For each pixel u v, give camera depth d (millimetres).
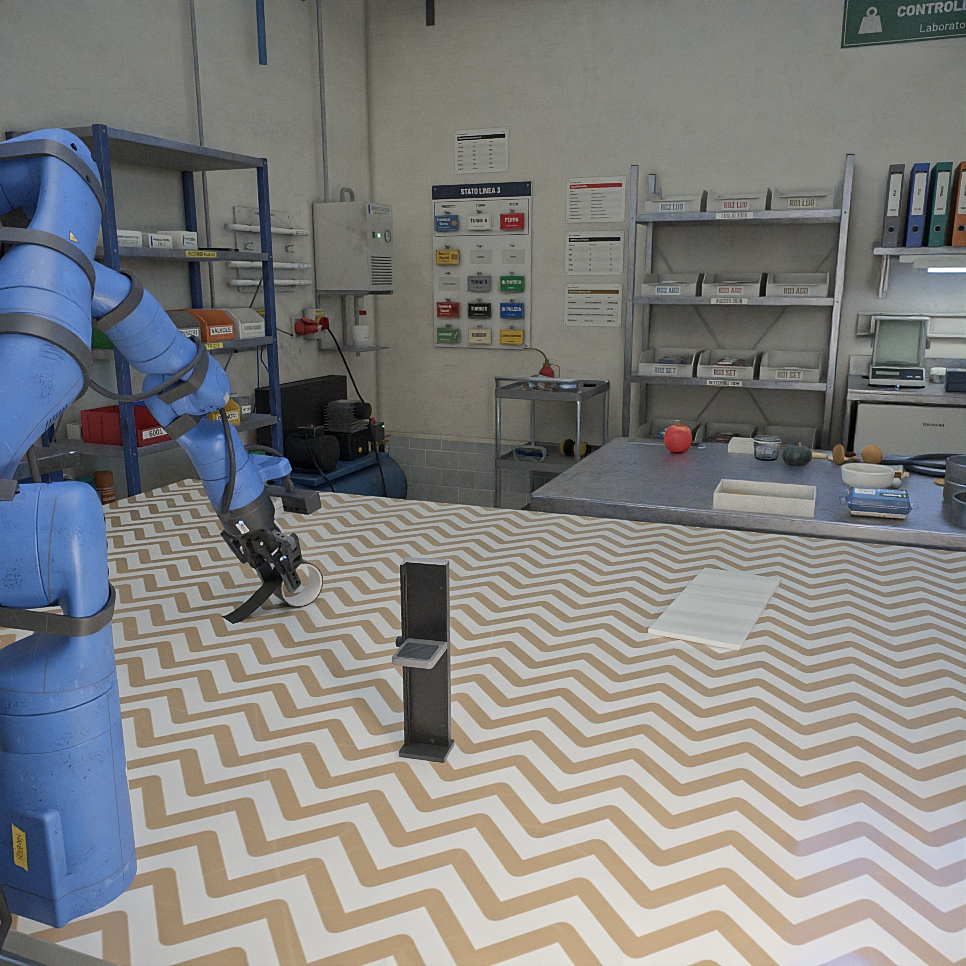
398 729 950
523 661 1119
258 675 1080
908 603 1319
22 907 667
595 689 1042
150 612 1285
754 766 877
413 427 4877
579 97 4164
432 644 870
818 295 3607
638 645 1168
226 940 646
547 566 1491
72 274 766
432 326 4703
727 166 3983
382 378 4885
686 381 3865
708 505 1866
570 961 626
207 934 652
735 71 3888
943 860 735
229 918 668
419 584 870
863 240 3839
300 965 622
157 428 2847
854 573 1454
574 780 853
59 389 716
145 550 1580
